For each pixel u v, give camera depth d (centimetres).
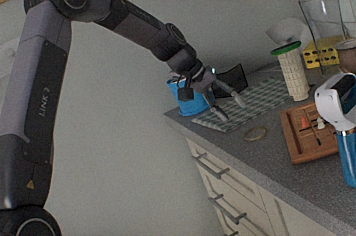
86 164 137.0
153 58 139.6
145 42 81.4
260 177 85.2
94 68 132.1
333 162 78.5
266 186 84.5
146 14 79.7
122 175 142.9
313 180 75.2
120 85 136.8
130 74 137.5
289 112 103.1
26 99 53.2
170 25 86.2
